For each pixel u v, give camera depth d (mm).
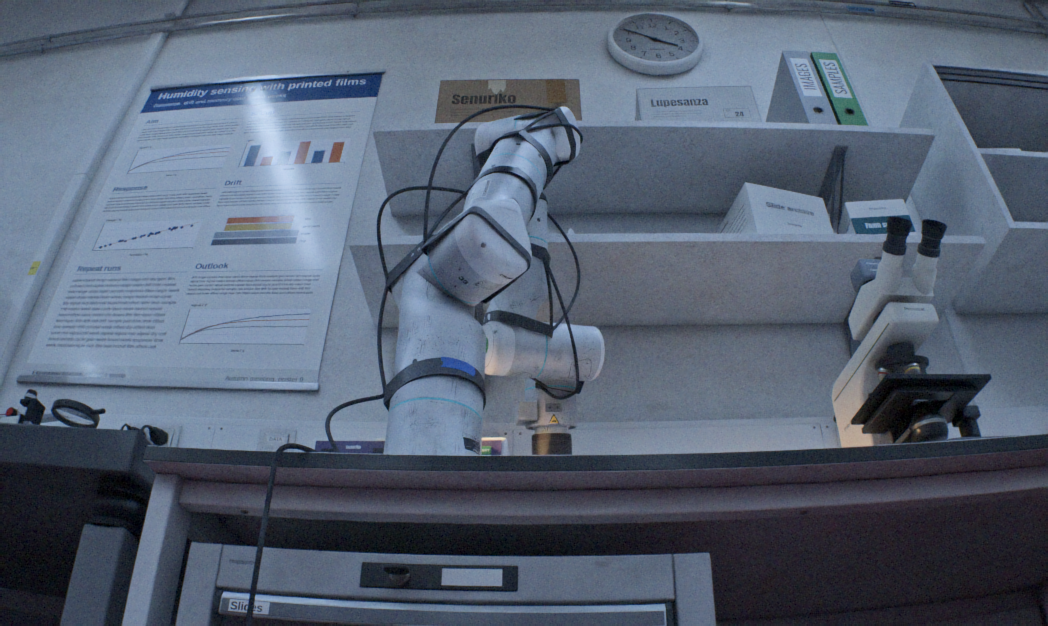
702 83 2359
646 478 810
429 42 2545
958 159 1749
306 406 1722
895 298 1178
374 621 734
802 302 1727
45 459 841
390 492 839
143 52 2572
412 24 2619
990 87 1923
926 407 1088
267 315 1877
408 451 918
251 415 1712
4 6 3035
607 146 1841
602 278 1673
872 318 1223
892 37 2520
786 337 1780
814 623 1326
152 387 1764
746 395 1693
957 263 1597
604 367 1754
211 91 2451
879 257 1589
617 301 1738
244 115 2358
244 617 767
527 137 1272
